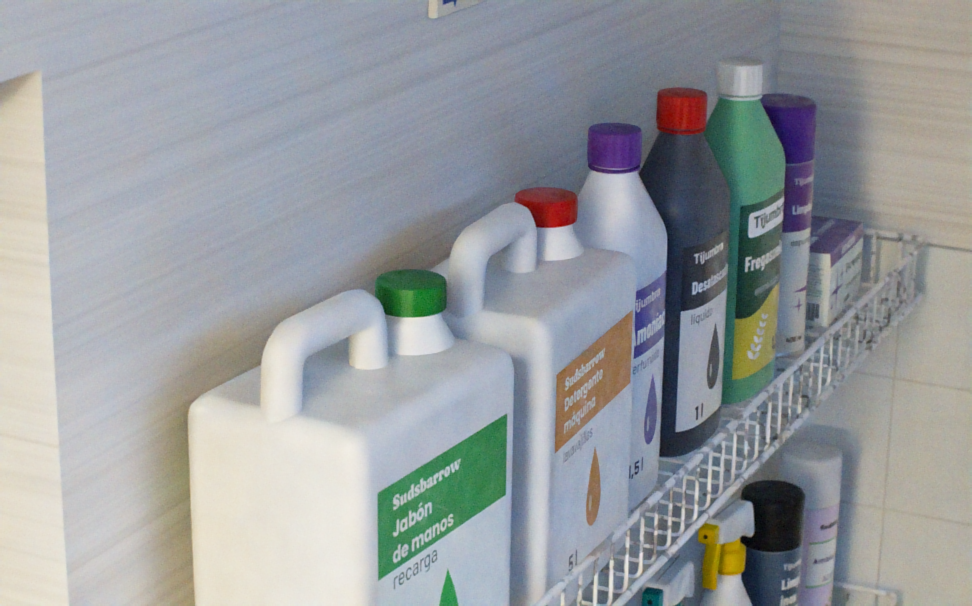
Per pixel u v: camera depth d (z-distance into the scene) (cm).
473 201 170.4
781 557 218.8
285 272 146.0
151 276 131.7
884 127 229.6
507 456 141.3
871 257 233.1
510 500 143.0
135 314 130.7
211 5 133.0
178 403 136.5
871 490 240.5
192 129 133.3
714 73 215.2
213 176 136.2
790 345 208.4
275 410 128.2
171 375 135.3
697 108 178.6
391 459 128.7
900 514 239.8
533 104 177.7
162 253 132.4
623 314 158.3
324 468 126.8
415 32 157.5
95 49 123.0
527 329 145.0
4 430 127.0
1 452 127.6
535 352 145.1
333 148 149.4
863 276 234.1
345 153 151.0
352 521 127.2
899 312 233.4
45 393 124.8
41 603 129.6
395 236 159.5
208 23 133.1
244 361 143.0
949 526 237.6
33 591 129.6
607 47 189.9
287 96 142.8
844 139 231.9
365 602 129.1
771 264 196.1
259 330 144.1
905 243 231.0
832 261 215.2
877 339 213.9
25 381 125.3
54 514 127.1
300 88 144.2
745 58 193.1
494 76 170.4
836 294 218.4
